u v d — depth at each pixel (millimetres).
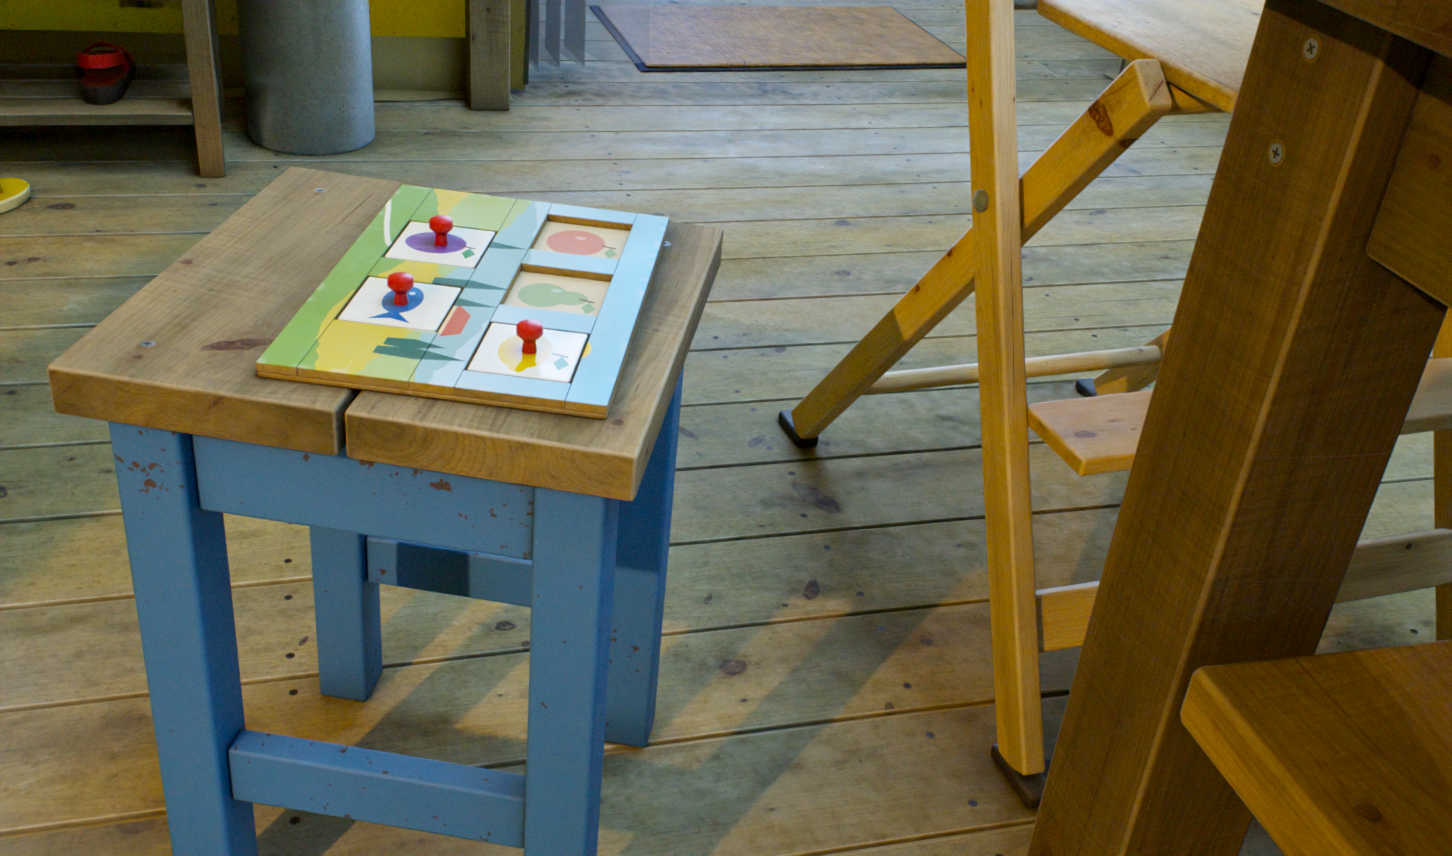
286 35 2173
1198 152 2656
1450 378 1244
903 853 1106
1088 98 2903
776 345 1843
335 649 1174
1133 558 692
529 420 747
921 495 1554
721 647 1300
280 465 798
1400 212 540
